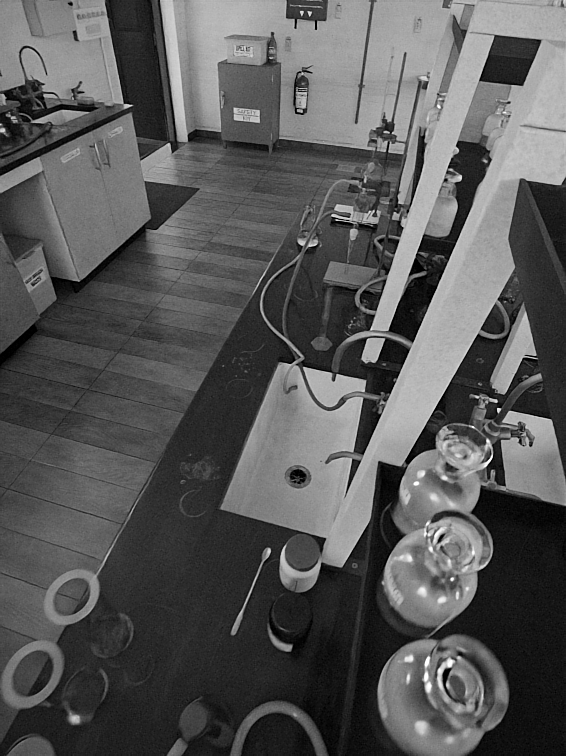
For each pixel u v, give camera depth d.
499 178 0.268
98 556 1.565
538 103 0.235
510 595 0.431
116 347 2.385
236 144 4.981
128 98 4.767
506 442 1.172
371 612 0.417
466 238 0.310
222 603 0.730
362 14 3.934
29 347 2.361
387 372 1.152
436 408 1.066
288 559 0.685
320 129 4.737
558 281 0.178
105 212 2.731
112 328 2.502
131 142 2.830
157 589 0.742
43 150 2.103
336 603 0.736
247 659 0.671
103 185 2.652
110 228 2.819
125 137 2.756
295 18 4.030
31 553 1.561
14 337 2.220
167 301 2.710
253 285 2.871
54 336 2.434
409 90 4.260
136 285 2.826
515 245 0.265
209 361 2.330
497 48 1.016
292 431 1.248
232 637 0.693
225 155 4.694
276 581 0.759
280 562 0.723
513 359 1.023
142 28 4.217
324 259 1.564
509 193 0.272
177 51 4.339
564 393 0.162
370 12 3.859
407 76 4.182
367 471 0.528
